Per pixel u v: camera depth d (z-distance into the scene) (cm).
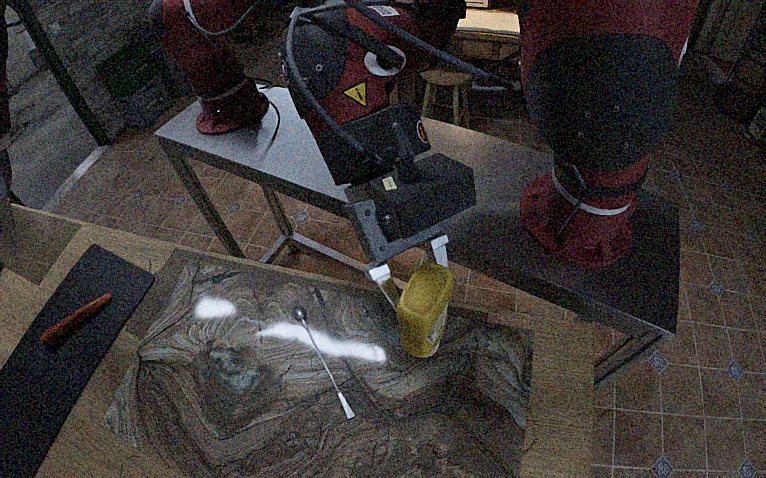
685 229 160.0
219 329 49.5
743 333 120.2
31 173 266.6
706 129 216.7
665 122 20.0
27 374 44.9
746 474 85.4
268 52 342.3
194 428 40.6
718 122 223.3
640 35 15.1
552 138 24.9
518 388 41.1
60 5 179.7
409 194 23.7
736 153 197.9
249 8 55.4
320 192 64.9
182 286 54.8
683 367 117.5
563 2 15.7
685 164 192.0
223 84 75.1
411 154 24.8
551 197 51.7
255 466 37.6
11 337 50.3
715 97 249.9
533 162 65.6
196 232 187.0
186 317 51.1
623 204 44.4
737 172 185.3
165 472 37.0
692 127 218.2
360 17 29.8
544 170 64.0
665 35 15.1
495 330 46.2
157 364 46.4
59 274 59.3
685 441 99.9
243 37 391.5
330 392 43.1
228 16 56.1
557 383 40.9
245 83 80.8
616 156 22.3
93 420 41.0
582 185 43.3
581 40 16.8
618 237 52.0
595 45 16.5
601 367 58.8
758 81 191.9
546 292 51.9
